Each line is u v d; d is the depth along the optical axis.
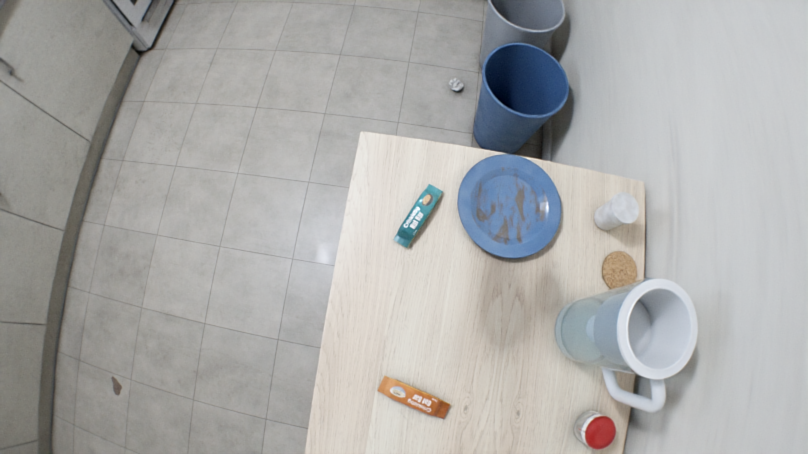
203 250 1.483
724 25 0.501
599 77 1.064
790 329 0.350
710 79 0.556
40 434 1.241
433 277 0.713
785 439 0.309
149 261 1.474
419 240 0.726
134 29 1.486
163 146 1.574
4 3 0.751
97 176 1.550
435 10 1.706
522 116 1.163
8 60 0.881
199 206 1.519
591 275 0.713
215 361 1.400
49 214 1.246
